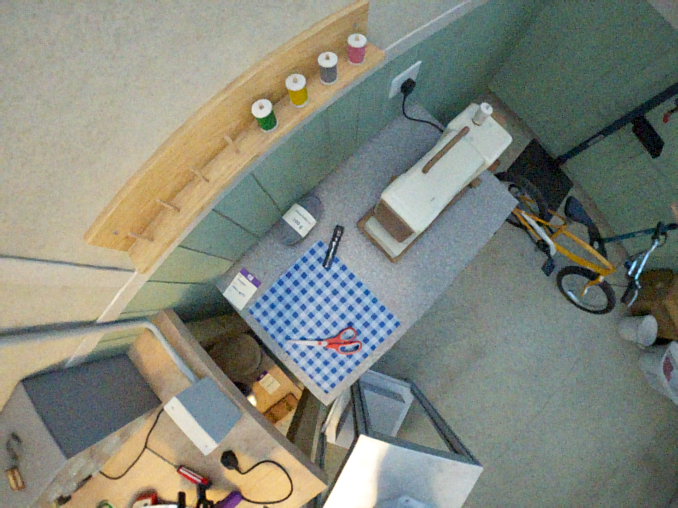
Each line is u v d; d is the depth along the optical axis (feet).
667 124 2.673
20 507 0.863
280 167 1.832
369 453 1.985
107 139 0.709
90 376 1.451
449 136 1.678
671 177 3.088
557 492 4.313
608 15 2.387
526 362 4.717
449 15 1.604
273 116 1.102
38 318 0.903
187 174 1.116
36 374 1.091
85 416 1.207
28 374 1.027
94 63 0.501
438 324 4.836
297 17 0.892
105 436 1.230
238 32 0.777
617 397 4.542
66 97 0.502
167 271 1.657
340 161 2.618
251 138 1.177
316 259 2.543
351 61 1.196
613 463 4.329
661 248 4.010
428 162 1.565
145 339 1.955
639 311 4.508
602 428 4.466
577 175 5.015
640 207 4.008
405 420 4.637
